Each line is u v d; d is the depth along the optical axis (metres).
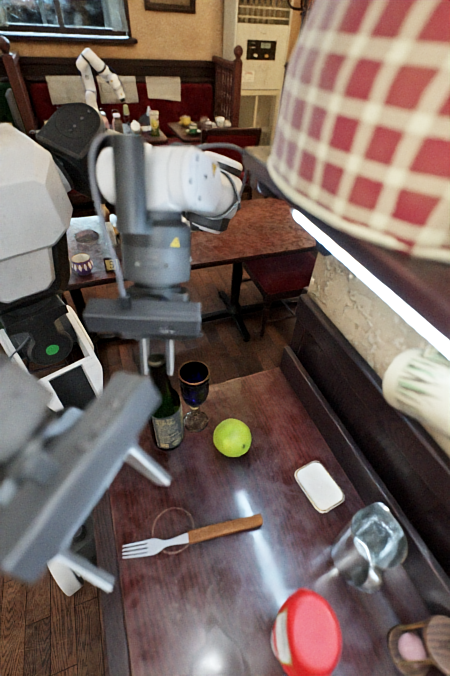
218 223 0.619
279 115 0.318
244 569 0.496
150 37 3.182
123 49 3.173
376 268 0.246
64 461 0.193
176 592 0.473
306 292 0.666
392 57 0.197
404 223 0.229
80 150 0.596
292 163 0.290
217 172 0.433
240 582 0.485
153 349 1.977
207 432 0.653
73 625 1.090
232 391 0.726
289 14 3.184
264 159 0.377
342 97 0.225
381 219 0.239
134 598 0.466
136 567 0.492
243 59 3.282
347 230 0.259
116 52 3.171
